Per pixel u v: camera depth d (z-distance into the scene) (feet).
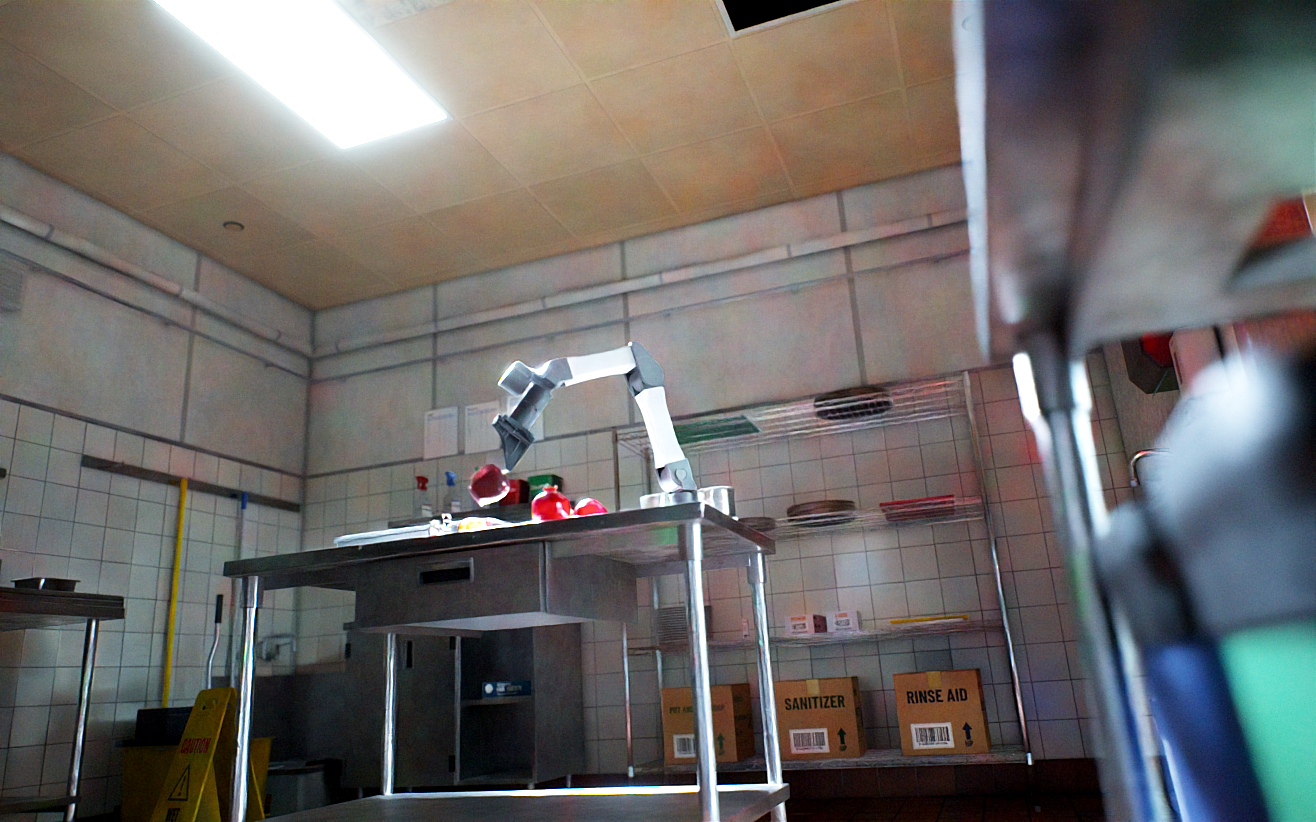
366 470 17.274
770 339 15.104
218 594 14.098
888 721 12.966
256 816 10.577
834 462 14.200
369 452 17.358
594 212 15.553
